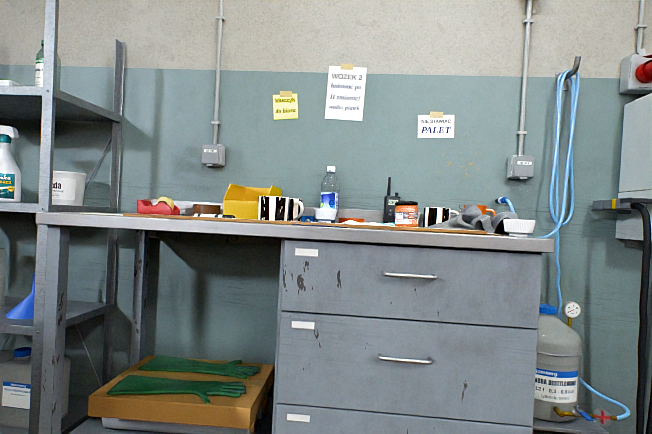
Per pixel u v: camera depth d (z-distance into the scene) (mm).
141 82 1710
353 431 1117
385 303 1105
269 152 1669
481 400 1088
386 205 1514
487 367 1085
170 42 1697
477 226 1224
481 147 1599
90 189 1734
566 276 1579
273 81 1664
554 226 1580
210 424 1230
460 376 1091
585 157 1568
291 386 1130
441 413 1097
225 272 1690
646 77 1458
